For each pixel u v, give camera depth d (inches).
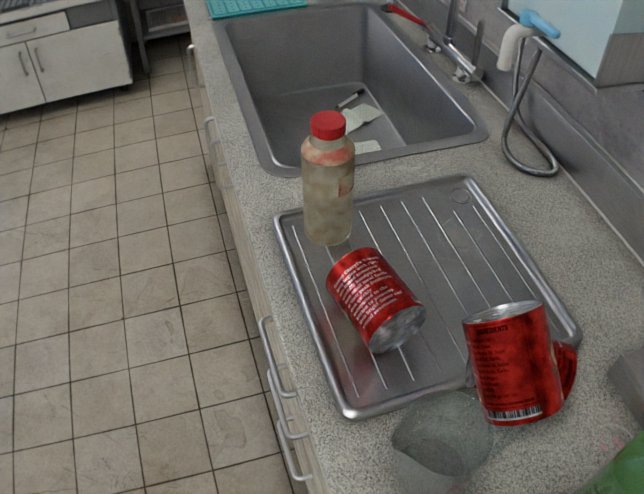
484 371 20.75
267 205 35.40
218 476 57.39
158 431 60.64
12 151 96.10
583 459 24.13
